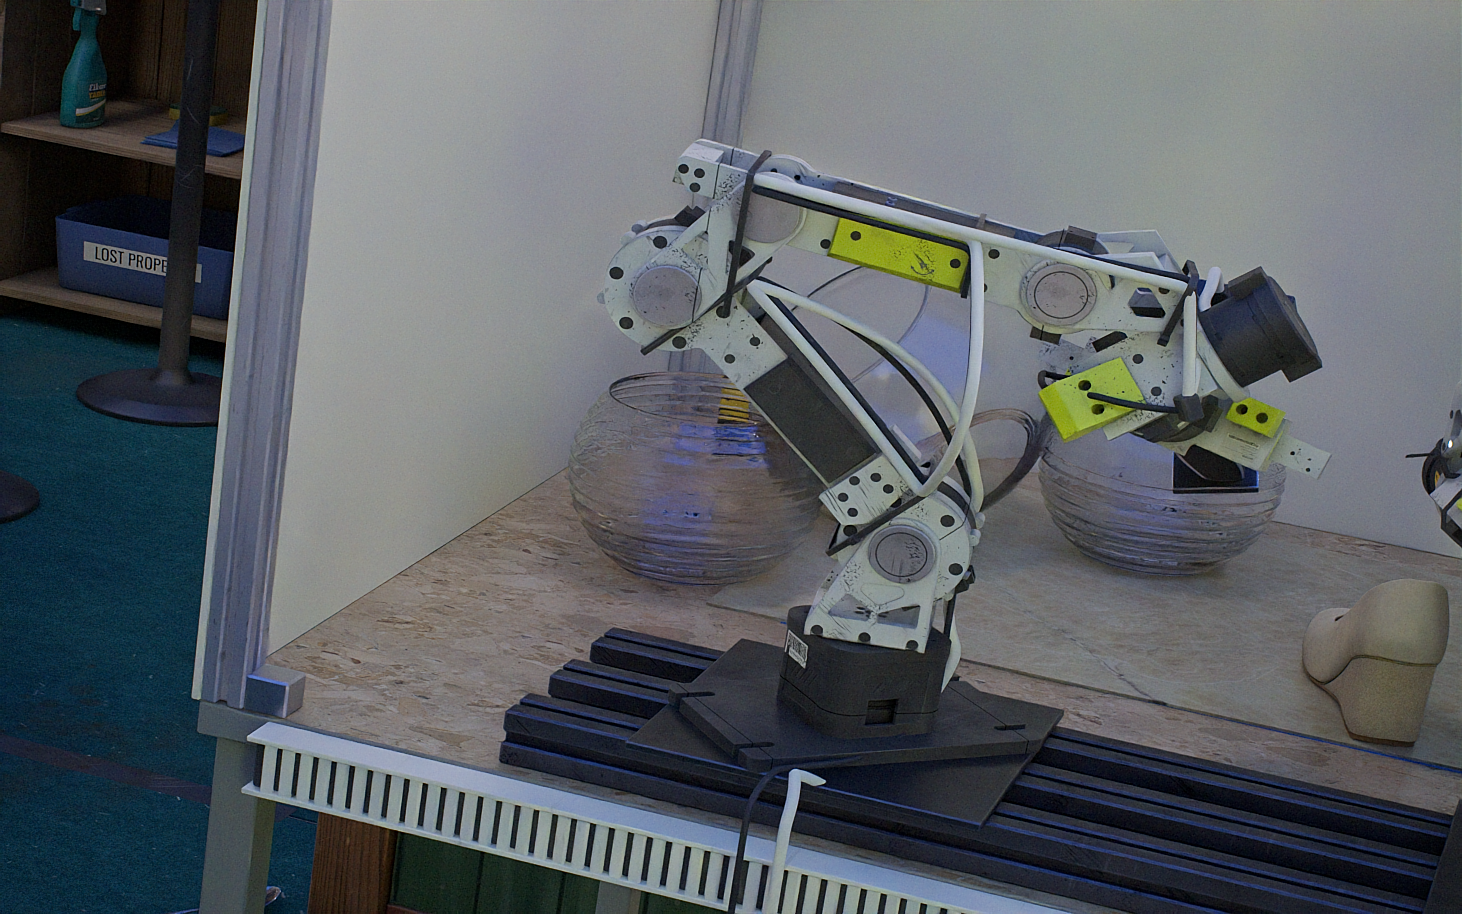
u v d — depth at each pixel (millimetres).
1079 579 2511
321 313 2087
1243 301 1896
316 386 2108
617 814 1957
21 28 5825
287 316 1963
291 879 3739
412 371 2265
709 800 1967
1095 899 1903
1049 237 1926
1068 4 2679
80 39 5847
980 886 1912
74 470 5143
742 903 1934
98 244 5902
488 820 1971
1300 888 1873
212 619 2030
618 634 2155
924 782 1947
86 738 4078
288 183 1930
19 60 5845
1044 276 1878
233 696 2041
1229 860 1901
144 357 5841
